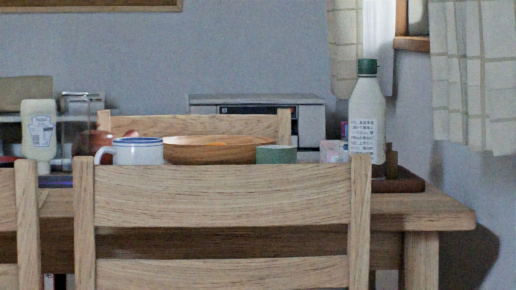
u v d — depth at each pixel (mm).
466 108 1997
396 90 3337
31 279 1954
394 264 2233
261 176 1984
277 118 3082
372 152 2419
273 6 4493
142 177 1975
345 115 4289
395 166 2554
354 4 3290
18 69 4451
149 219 1980
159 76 4486
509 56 1862
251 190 1984
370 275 2894
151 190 1976
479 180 2454
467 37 1948
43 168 2711
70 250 2194
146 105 4490
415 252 2214
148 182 1975
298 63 4514
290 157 2327
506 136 1865
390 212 2161
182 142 2835
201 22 4481
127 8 4442
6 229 1937
